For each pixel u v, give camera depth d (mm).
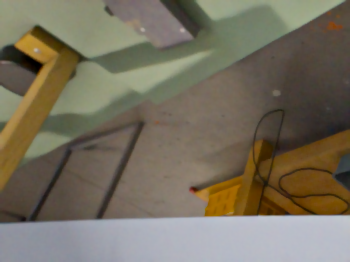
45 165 2795
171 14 576
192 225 50
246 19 590
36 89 703
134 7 577
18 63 745
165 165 2623
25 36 719
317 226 52
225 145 2395
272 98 2068
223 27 606
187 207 2972
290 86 1994
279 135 2267
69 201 3113
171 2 579
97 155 2637
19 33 740
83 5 615
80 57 756
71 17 633
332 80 1931
